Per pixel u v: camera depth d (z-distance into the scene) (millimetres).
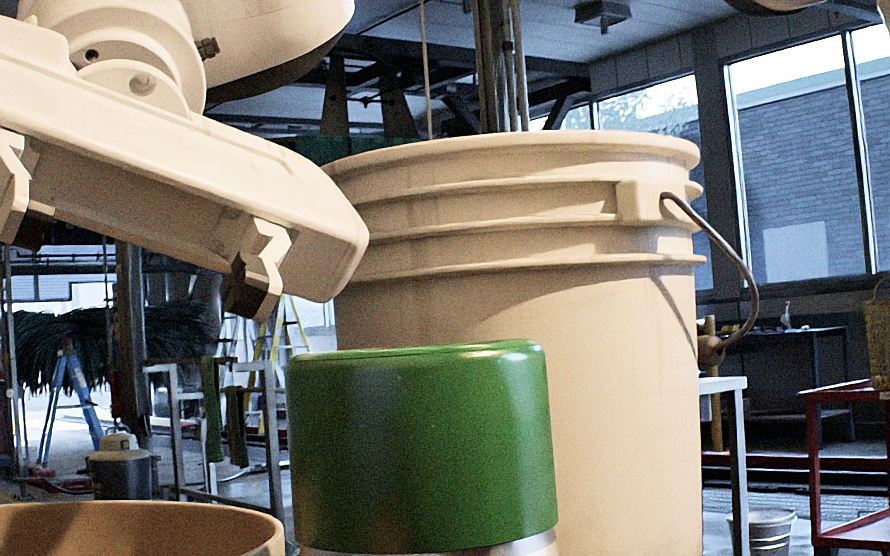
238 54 544
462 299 533
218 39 538
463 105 9807
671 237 568
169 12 478
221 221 416
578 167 536
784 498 5993
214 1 526
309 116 12375
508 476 245
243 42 539
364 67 9151
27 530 405
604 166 541
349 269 442
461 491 239
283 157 469
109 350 8247
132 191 399
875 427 8120
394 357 241
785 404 8896
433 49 8390
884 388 3838
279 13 533
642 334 546
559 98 9514
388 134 9123
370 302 563
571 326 530
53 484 7953
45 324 13687
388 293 553
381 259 556
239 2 526
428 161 540
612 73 10470
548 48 10053
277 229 417
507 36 4357
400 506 238
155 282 17737
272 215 417
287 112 12063
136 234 401
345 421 243
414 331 544
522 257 530
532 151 531
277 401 4951
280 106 11725
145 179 399
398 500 238
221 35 537
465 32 9328
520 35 4038
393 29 9078
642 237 550
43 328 13629
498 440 244
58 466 10262
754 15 778
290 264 431
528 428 251
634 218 529
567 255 532
